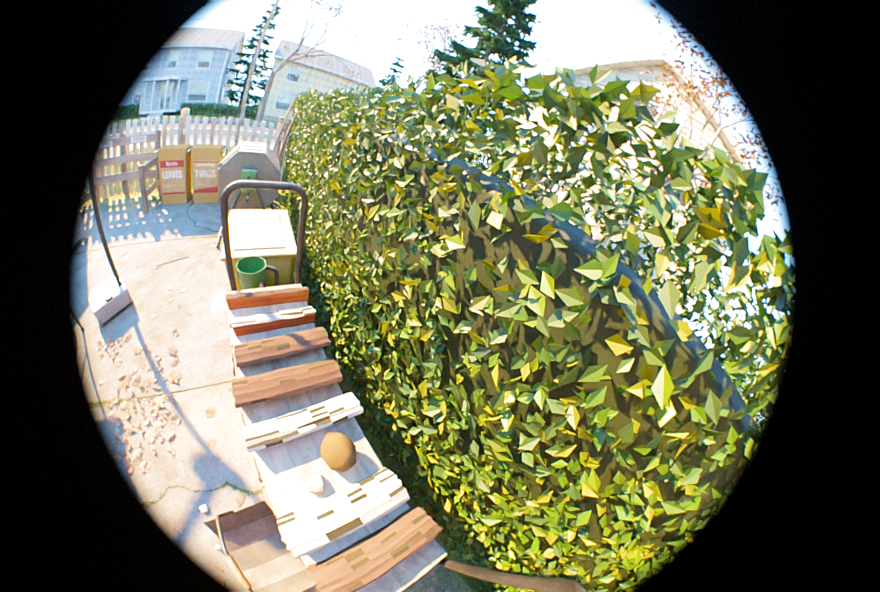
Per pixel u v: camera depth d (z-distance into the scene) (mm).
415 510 438
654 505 209
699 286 169
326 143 1140
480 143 431
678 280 579
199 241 1492
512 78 291
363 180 950
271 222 1288
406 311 797
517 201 388
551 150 358
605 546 262
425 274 699
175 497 314
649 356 241
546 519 329
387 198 814
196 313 1058
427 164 611
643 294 306
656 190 217
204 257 1409
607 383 340
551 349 356
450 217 597
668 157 163
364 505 385
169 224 1388
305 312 789
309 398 607
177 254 1248
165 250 1185
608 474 315
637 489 239
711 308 458
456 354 639
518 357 417
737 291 237
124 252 852
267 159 1449
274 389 513
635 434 286
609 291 302
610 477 310
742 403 134
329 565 240
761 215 80
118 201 1018
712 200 155
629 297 258
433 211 642
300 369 609
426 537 357
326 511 342
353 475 483
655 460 202
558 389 419
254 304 740
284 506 332
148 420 454
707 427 157
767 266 70
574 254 379
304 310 799
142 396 503
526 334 472
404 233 622
